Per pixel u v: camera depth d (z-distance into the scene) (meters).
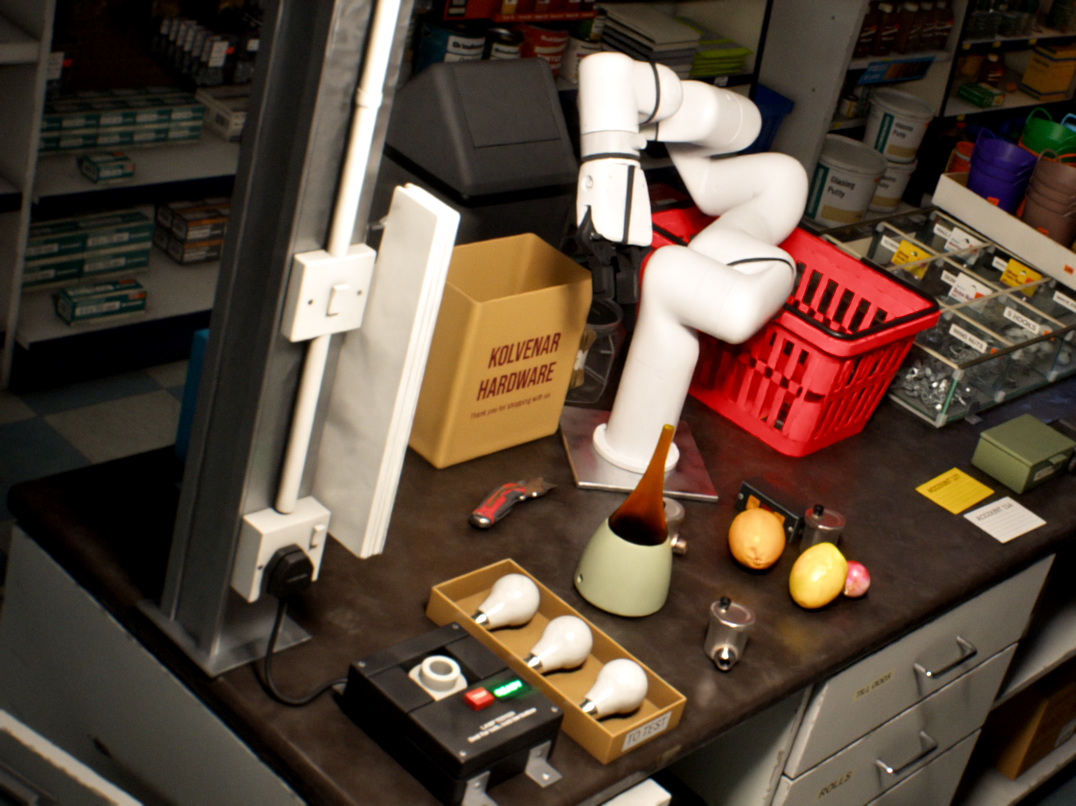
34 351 3.712
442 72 3.763
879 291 2.796
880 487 2.660
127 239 3.984
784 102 5.702
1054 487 2.835
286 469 1.801
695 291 2.355
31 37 3.417
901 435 2.836
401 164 3.862
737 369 2.860
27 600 2.053
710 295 2.351
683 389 2.448
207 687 1.857
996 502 2.724
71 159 3.736
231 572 1.833
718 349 2.679
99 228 3.918
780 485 2.574
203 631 1.869
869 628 2.309
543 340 2.380
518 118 3.899
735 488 2.527
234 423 1.781
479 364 2.296
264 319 1.712
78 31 3.823
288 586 1.819
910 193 6.294
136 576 1.959
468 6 4.264
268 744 1.808
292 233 1.665
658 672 2.089
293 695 1.864
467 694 1.836
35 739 1.824
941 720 2.698
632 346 2.433
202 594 1.869
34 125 3.485
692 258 2.377
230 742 1.849
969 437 2.904
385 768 1.809
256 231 1.706
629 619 2.167
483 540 2.223
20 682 2.097
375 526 1.840
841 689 2.309
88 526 2.012
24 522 2.027
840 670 2.282
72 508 2.032
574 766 1.898
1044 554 2.685
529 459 2.429
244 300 1.736
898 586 2.423
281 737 1.806
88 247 3.908
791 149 5.756
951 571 2.502
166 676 1.901
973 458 2.814
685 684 2.085
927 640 2.475
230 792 1.865
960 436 2.897
